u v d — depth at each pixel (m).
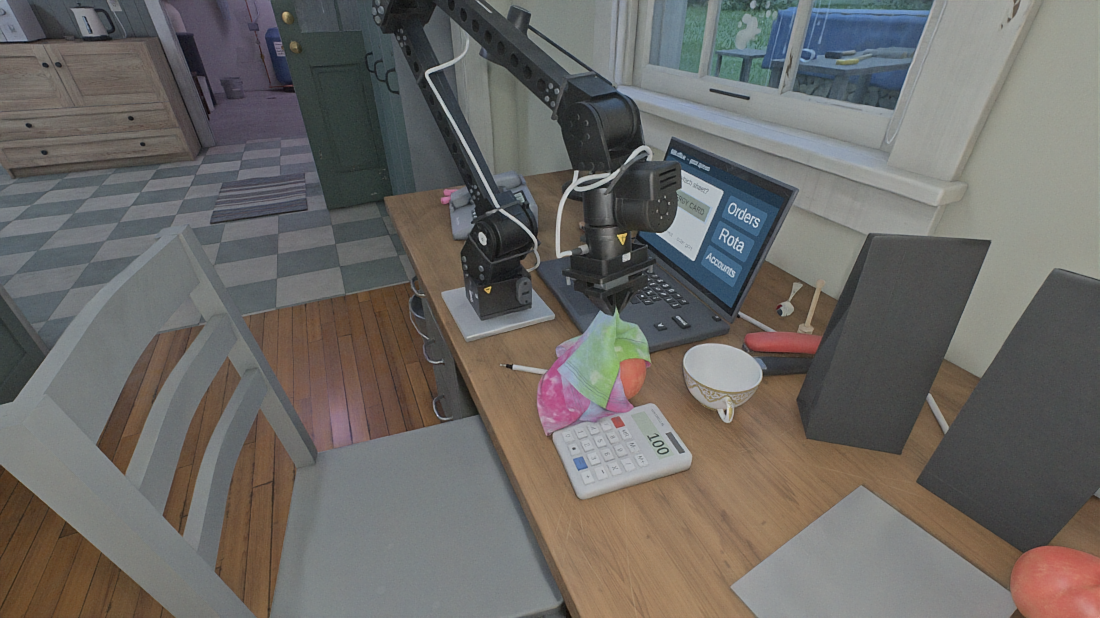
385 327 2.153
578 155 0.563
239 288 2.455
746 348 0.717
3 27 3.575
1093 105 0.564
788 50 0.947
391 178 3.188
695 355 0.699
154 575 0.506
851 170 0.774
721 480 0.577
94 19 3.793
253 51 7.081
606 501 0.555
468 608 0.739
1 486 1.493
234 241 2.919
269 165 4.188
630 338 0.699
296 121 5.592
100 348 0.513
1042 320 0.455
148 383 1.867
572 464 0.583
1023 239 0.646
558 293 0.900
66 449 0.421
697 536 0.519
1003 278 0.674
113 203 3.461
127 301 0.576
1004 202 0.655
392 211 1.296
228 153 4.507
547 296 0.927
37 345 1.848
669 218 0.555
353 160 3.241
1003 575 0.484
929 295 0.521
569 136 0.562
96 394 0.489
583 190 0.579
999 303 0.685
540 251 1.087
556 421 0.649
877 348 0.554
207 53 6.896
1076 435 0.453
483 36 0.627
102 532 0.461
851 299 0.568
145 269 0.614
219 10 6.730
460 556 0.806
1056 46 0.581
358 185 3.321
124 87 3.903
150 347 2.056
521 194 1.188
